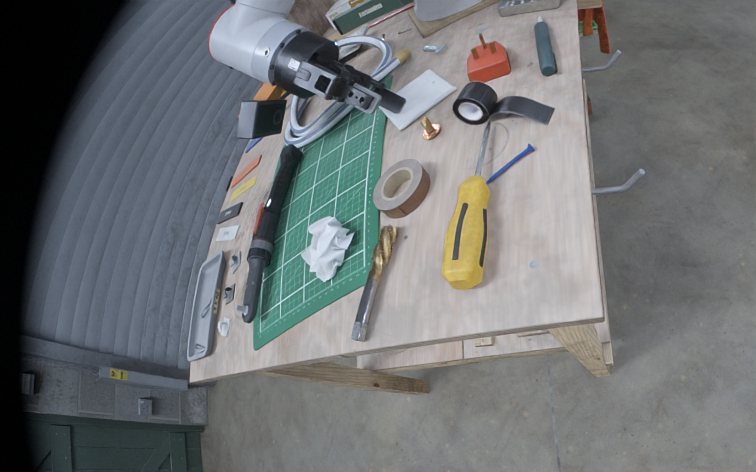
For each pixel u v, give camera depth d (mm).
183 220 752
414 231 288
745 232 1152
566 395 1055
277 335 267
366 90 220
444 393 1052
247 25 104
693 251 1137
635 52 1330
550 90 318
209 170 867
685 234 1147
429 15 339
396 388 863
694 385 1061
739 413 1047
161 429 655
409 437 1024
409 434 1026
